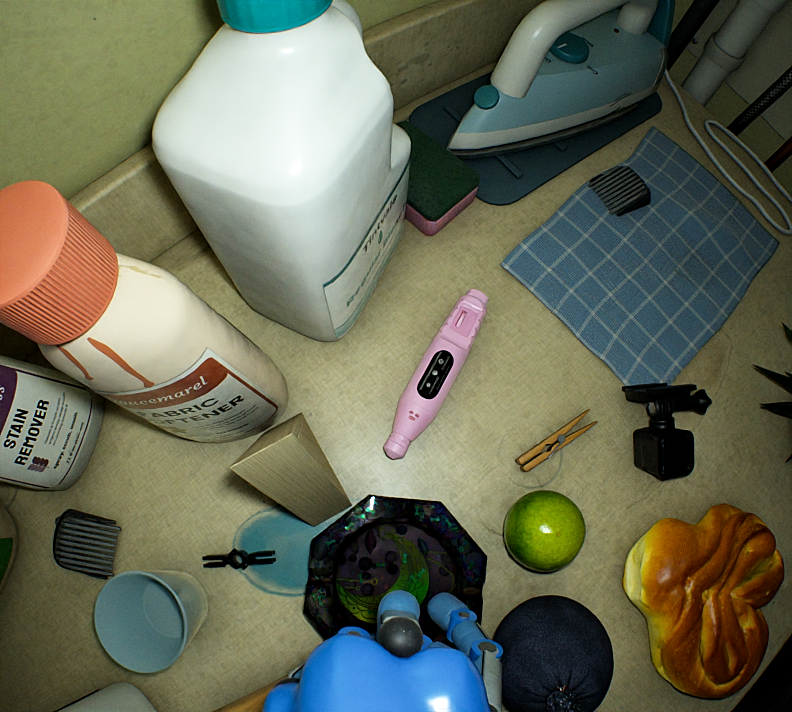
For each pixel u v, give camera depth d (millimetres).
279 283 271
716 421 362
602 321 381
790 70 369
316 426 348
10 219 116
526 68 334
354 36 178
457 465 344
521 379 365
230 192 189
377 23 342
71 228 120
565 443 341
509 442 351
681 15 467
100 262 137
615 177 404
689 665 271
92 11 195
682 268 401
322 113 176
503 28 417
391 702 140
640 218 413
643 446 334
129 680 287
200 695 288
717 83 453
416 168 378
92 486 326
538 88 363
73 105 234
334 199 202
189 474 333
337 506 316
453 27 374
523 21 312
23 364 257
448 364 335
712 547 293
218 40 169
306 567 319
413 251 391
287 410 350
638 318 384
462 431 352
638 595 302
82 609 299
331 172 187
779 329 391
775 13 361
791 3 339
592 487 343
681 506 341
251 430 321
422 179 375
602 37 380
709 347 381
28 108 213
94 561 301
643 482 346
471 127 381
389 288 381
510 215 406
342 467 340
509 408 358
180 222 365
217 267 380
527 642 245
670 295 392
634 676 303
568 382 366
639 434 338
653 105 457
